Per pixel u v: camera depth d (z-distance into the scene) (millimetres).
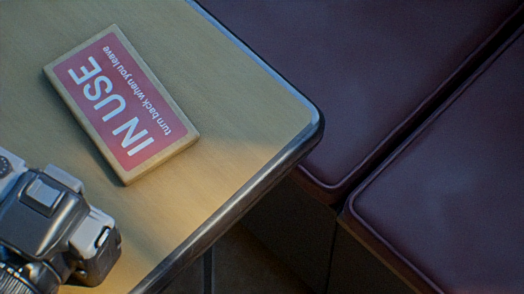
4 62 1207
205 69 1206
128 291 1118
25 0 1234
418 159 1481
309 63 1529
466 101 1517
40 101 1191
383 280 1554
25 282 1054
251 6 1556
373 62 1534
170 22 1226
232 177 1162
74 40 1217
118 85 1186
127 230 1141
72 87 1184
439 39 1549
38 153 1170
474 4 1569
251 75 1204
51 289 1073
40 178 1061
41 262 1062
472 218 1446
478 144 1487
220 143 1176
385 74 1528
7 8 1231
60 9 1231
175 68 1206
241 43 1218
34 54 1211
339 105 1511
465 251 1433
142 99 1180
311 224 1609
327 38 1541
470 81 1532
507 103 1515
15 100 1191
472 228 1442
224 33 1222
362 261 1563
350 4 1561
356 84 1522
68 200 1054
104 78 1188
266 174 1166
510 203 1455
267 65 1209
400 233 1446
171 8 1232
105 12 1230
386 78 1527
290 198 1601
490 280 1423
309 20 1548
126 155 1157
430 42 1548
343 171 1484
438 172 1469
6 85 1197
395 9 1565
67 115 1185
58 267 1070
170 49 1214
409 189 1463
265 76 1204
